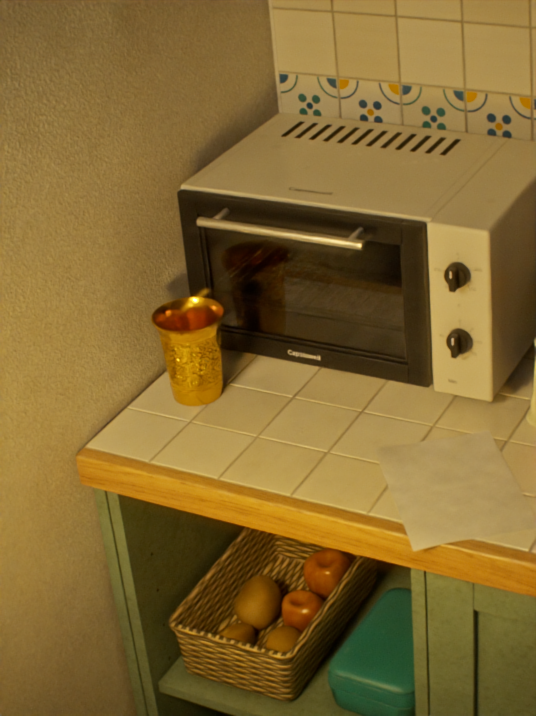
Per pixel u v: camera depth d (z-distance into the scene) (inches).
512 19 75.06
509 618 64.37
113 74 69.97
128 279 74.40
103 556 76.71
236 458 70.45
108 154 70.83
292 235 70.09
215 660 78.64
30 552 70.60
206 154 79.17
